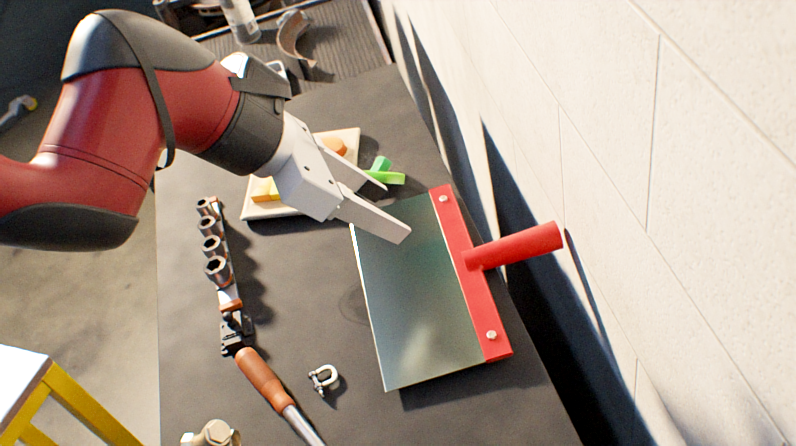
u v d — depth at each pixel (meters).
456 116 1.583
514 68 0.897
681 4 0.426
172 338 0.949
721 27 0.390
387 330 0.867
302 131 0.731
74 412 1.010
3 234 0.496
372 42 1.689
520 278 1.402
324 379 0.854
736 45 0.381
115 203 0.535
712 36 0.402
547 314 1.226
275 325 0.926
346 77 1.614
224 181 1.150
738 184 0.426
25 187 0.494
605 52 0.572
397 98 1.199
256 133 0.623
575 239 0.864
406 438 0.780
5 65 3.817
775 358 0.449
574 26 0.625
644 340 0.714
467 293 0.870
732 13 0.375
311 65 1.616
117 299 2.438
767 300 0.436
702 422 0.621
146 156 0.553
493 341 0.815
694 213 0.501
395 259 0.941
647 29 0.482
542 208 0.994
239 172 0.650
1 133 3.349
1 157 0.500
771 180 0.389
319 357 0.877
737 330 0.492
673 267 0.573
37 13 4.182
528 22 0.767
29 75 3.680
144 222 2.683
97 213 0.523
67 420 2.138
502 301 0.875
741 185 0.423
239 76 0.628
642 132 0.548
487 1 0.928
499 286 0.891
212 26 2.008
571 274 0.945
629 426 0.893
